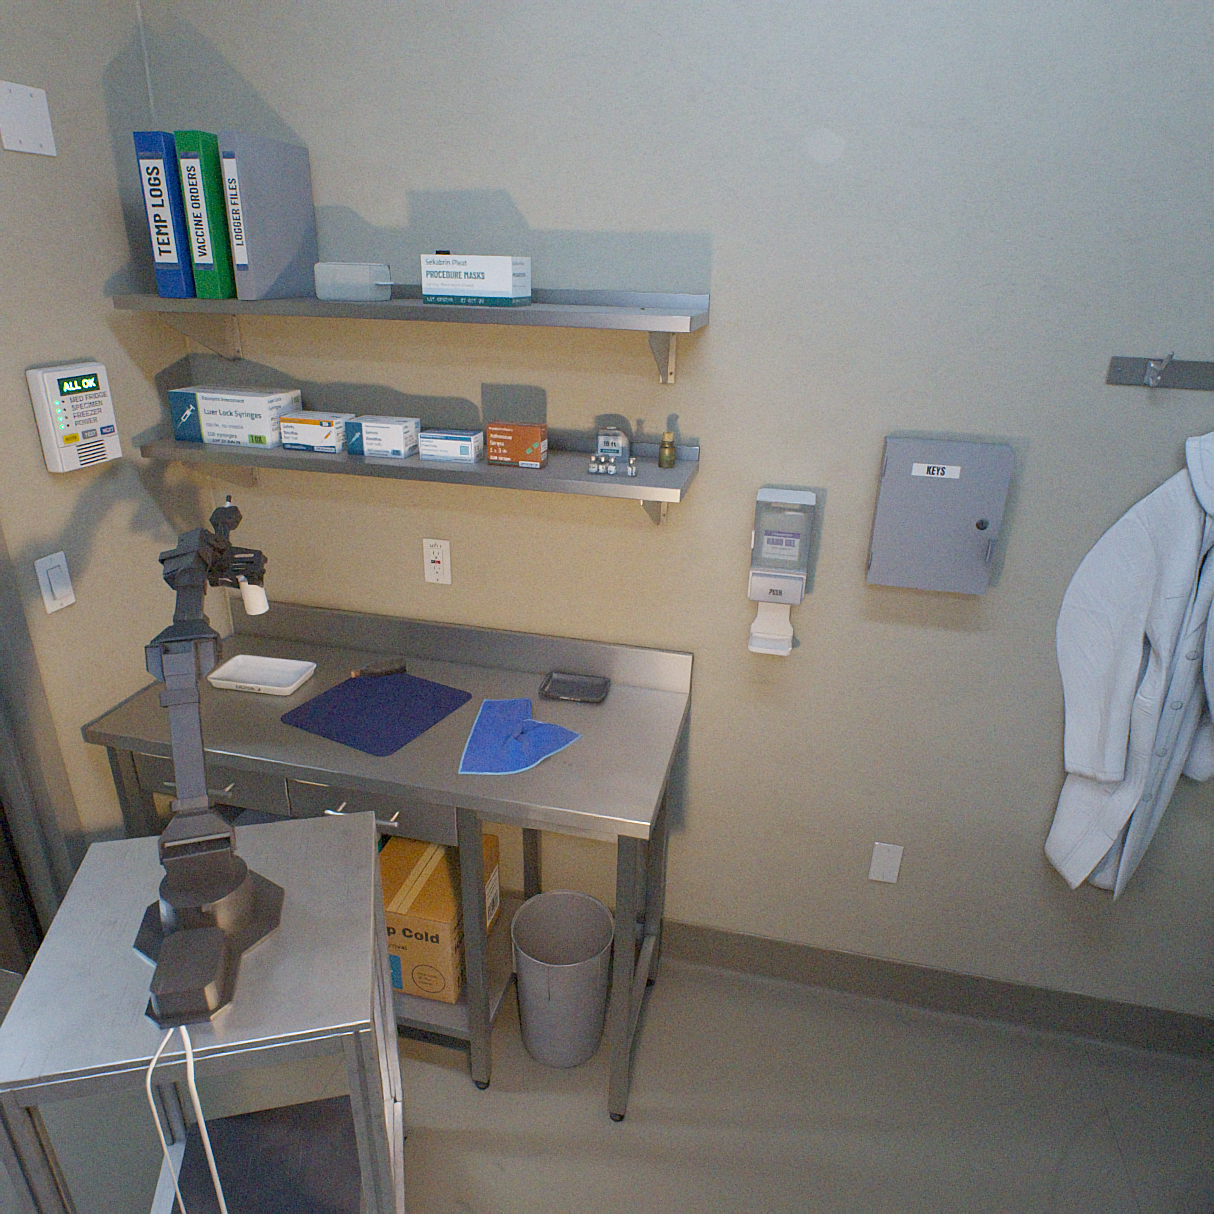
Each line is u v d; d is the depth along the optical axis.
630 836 1.546
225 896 1.209
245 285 1.602
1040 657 1.799
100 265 1.712
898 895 2.106
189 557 1.442
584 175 1.650
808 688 1.951
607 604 1.989
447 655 2.110
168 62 1.750
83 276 1.674
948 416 1.663
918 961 2.167
